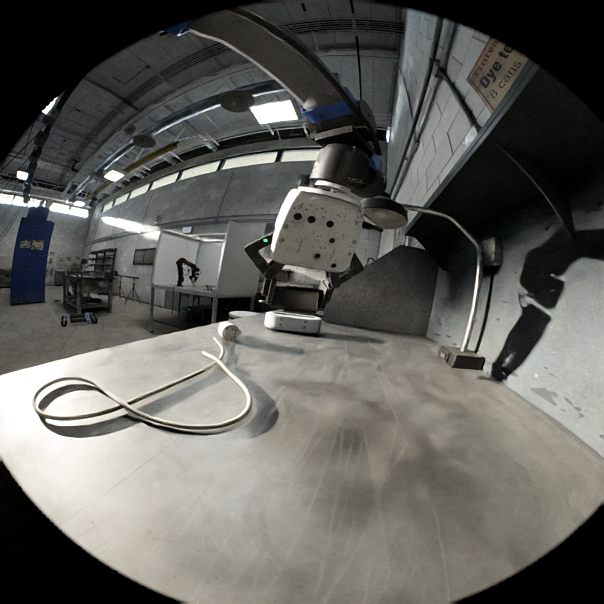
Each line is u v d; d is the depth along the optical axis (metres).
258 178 3.571
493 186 0.221
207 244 3.080
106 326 2.040
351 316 0.788
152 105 1.300
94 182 3.666
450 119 0.402
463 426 0.151
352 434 0.148
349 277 0.268
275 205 3.585
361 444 0.134
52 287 3.539
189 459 0.084
